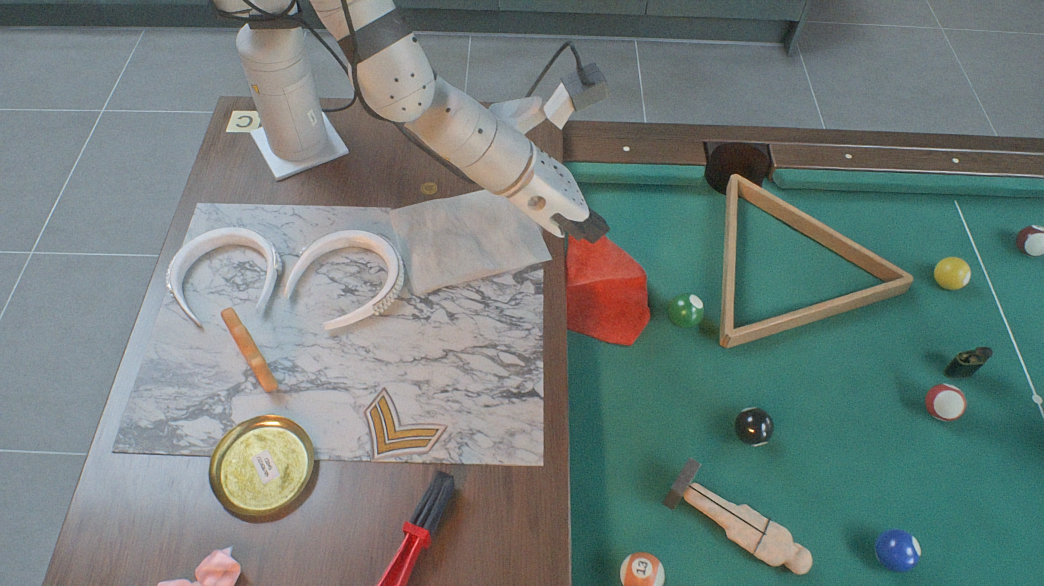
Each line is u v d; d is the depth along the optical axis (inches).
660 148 49.53
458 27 106.89
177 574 31.97
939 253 46.96
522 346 38.97
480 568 32.51
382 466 35.11
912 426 39.92
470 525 33.60
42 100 98.24
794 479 38.06
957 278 43.87
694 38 107.70
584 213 34.90
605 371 41.50
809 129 51.00
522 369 38.18
